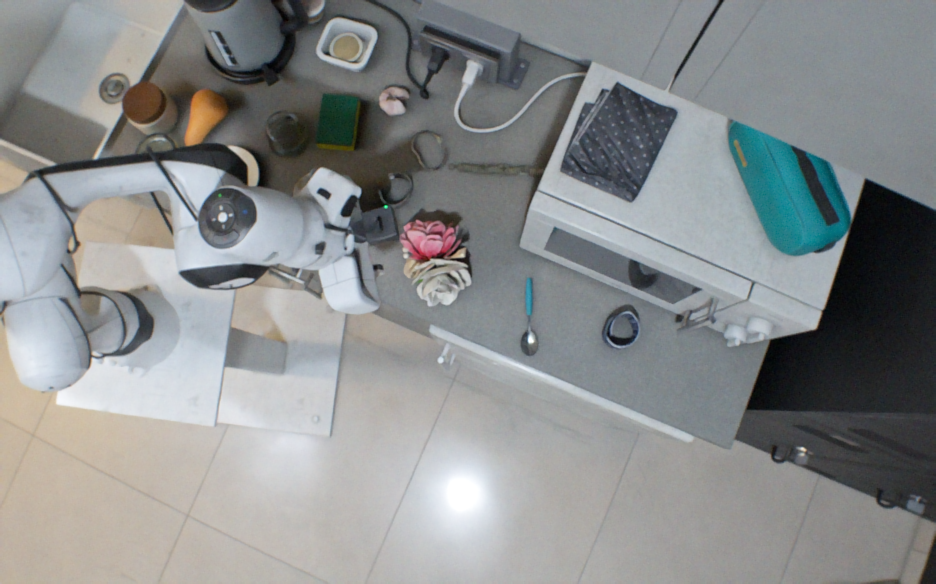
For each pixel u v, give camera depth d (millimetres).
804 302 950
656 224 964
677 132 987
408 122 1273
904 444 996
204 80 1288
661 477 2041
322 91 1284
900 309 923
